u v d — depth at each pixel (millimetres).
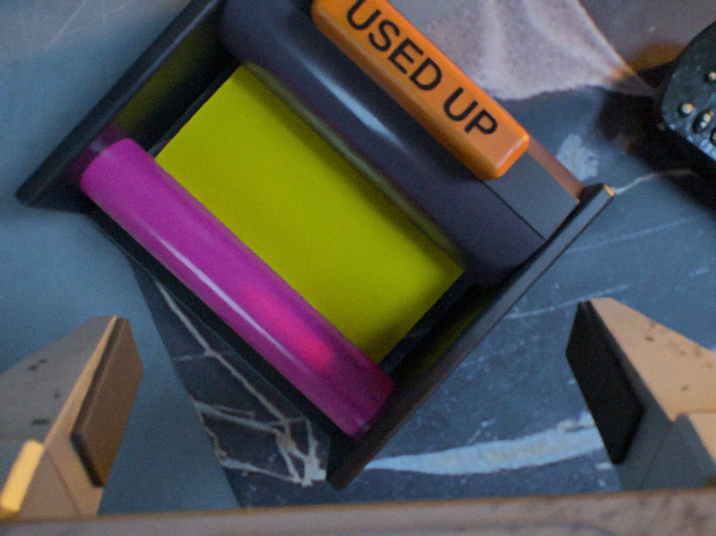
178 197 164
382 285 177
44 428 87
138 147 168
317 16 141
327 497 194
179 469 195
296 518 62
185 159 176
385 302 177
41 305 194
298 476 193
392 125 152
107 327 108
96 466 96
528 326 193
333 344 164
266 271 166
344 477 153
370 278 177
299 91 159
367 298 177
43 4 192
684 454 81
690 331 194
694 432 81
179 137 176
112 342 106
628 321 108
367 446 153
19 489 76
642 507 63
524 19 192
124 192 161
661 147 189
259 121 176
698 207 193
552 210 151
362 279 177
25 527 62
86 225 193
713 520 62
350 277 177
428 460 194
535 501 64
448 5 193
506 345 193
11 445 80
